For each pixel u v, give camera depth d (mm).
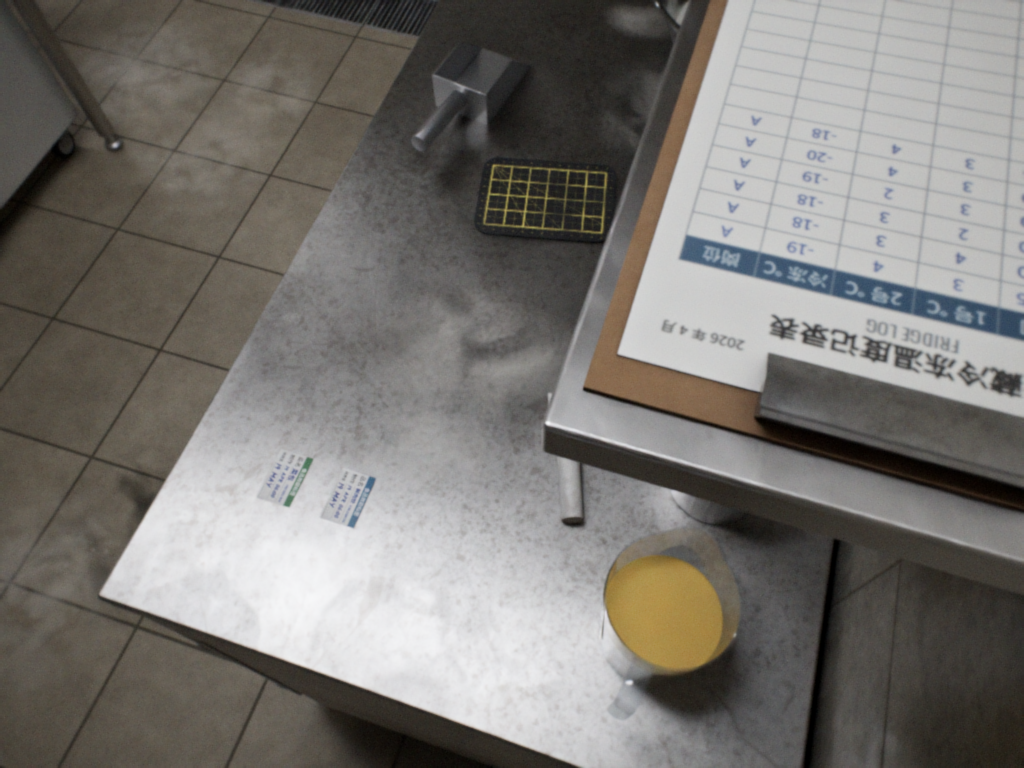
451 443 874
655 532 822
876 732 608
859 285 318
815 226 333
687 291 318
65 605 1650
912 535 275
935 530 274
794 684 750
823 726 728
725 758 721
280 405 901
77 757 1514
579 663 762
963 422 282
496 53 1169
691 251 328
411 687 754
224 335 1957
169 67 2417
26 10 1875
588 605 788
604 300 322
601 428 295
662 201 342
